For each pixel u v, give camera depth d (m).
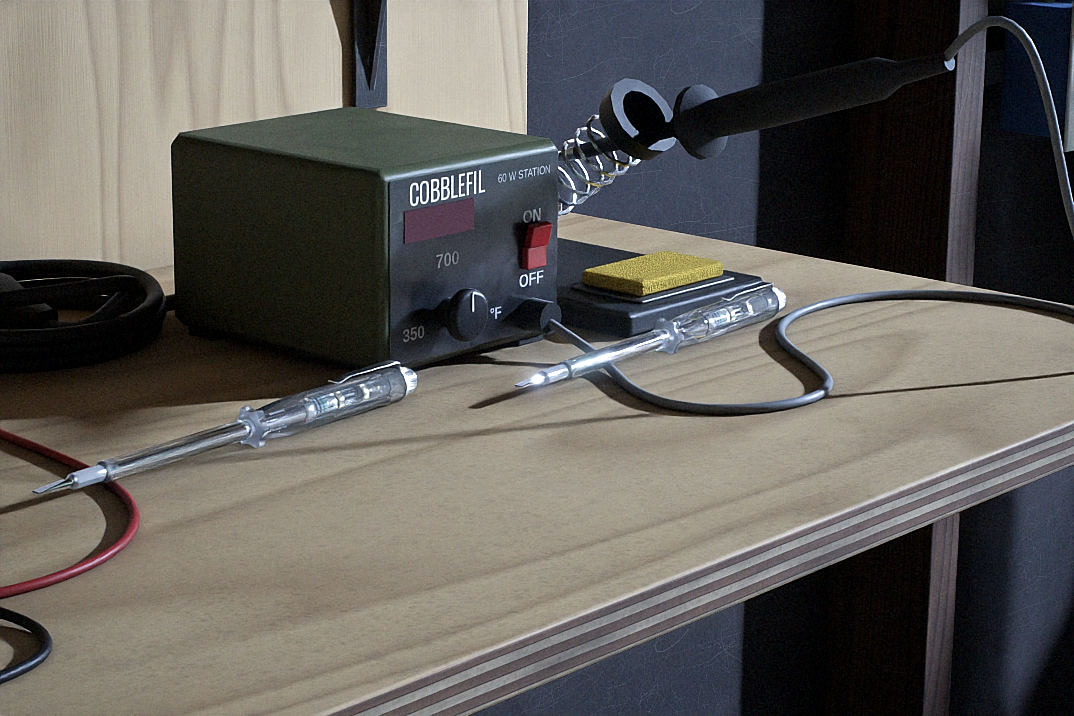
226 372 1.029
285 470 0.900
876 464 0.915
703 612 0.811
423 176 1.001
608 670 1.725
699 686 1.809
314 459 0.913
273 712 0.686
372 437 0.941
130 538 0.820
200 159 1.053
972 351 1.075
